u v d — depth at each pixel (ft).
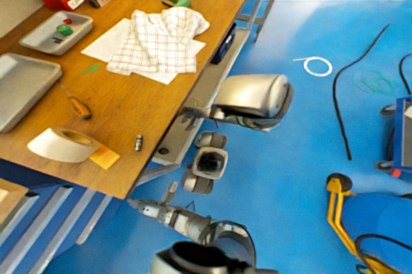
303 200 3.631
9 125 1.177
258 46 5.336
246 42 5.403
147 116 1.252
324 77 4.871
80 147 0.918
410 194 3.474
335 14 5.903
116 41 1.543
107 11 1.703
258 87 0.498
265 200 3.633
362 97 4.612
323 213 3.535
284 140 4.147
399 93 4.658
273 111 0.549
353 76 4.882
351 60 5.110
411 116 3.793
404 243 2.179
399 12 5.935
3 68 1.378
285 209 3.565
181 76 1.391
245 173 3.849
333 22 5.748
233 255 0.578
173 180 3.794
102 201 2.575
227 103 0.507
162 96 1.318
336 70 4.966
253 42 5.402
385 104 4.527
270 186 3.741
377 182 3.768
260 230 3.420
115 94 1.326
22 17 1.668
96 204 2.445
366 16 5.860
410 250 2.058
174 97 1.314
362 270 3.048
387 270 2.682
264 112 0.537
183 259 0.385
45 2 1.650
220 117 1.421
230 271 0.412
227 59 4.482
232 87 0.548
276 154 4.015
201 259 0.417
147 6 1.731
